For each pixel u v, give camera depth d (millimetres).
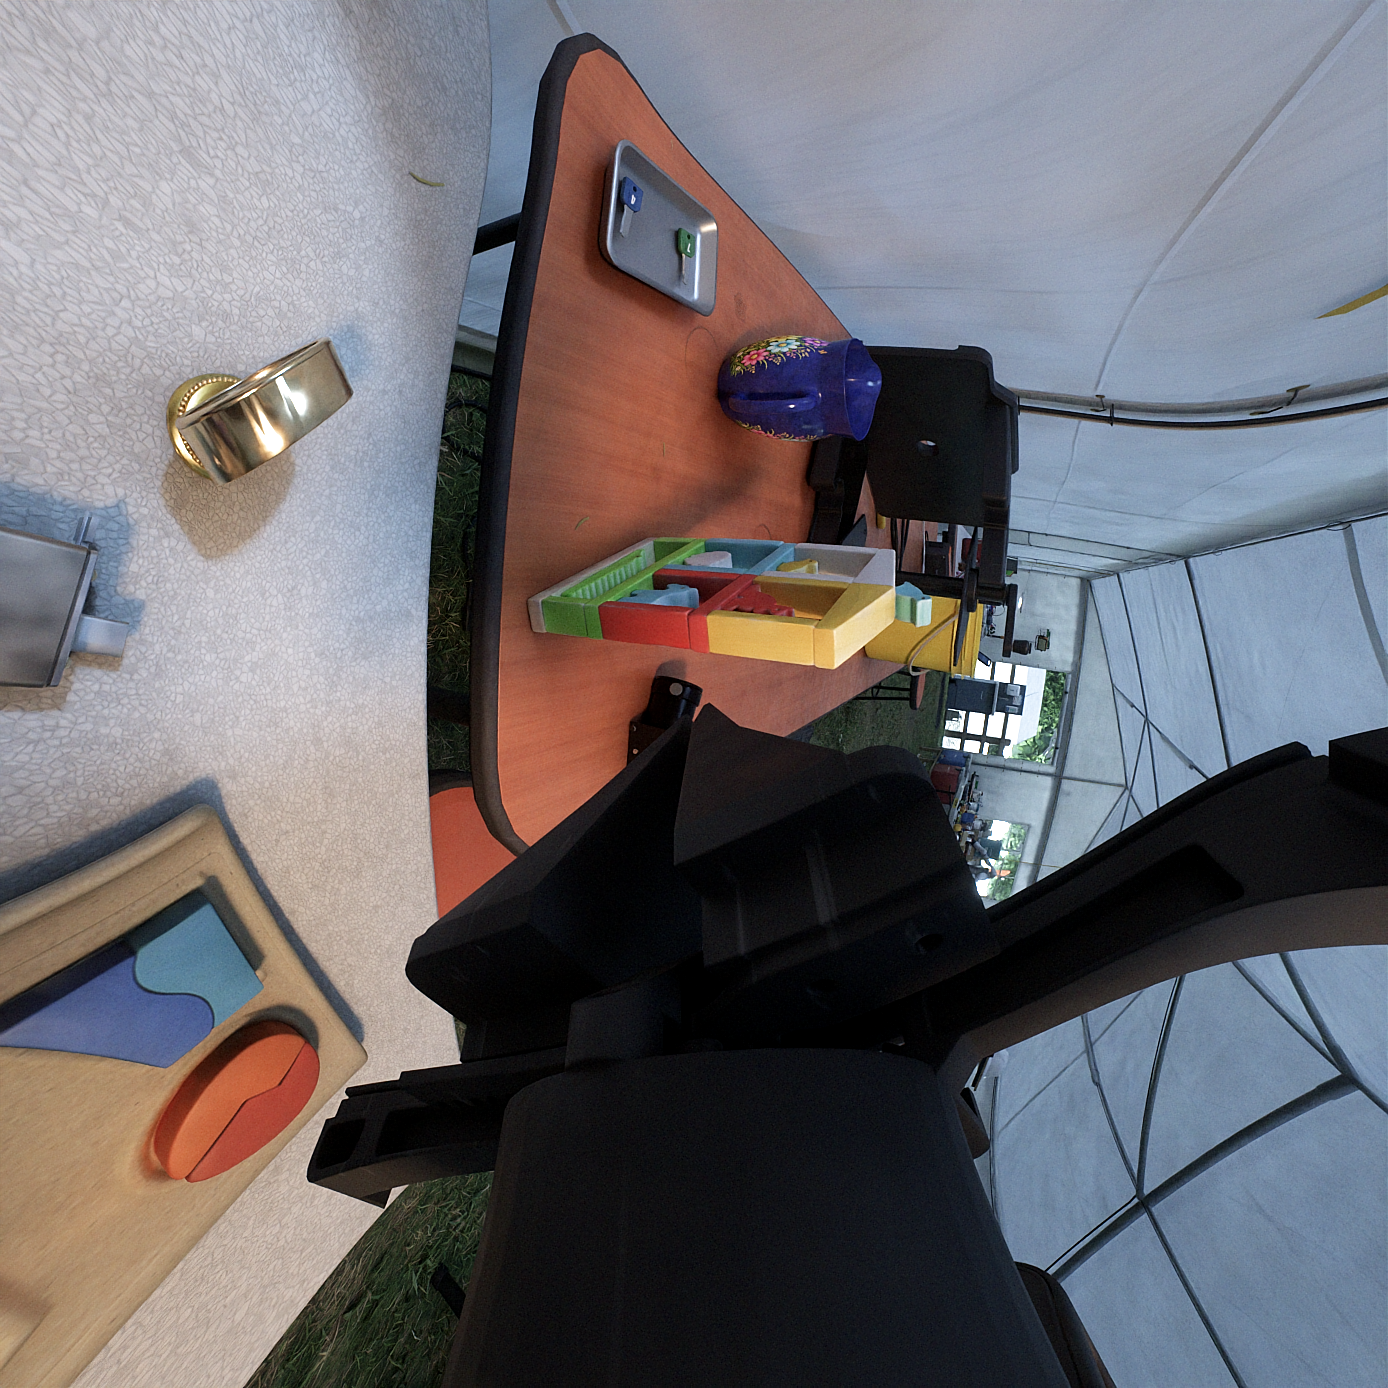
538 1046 82
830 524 806
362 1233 308
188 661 208
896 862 64
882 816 70
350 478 269
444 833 733
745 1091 51
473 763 391
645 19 372
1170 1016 3448
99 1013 174
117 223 173
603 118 356
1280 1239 3200
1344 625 1975
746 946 66
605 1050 57
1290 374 822
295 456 238
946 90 406
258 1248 260
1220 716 3185
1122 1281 3707
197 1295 245
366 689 298
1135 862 64
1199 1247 3443
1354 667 1989
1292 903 52
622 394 445
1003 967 69
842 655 322
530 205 332
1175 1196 3616
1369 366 822
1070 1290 3964
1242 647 2752
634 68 404
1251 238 555
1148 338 732
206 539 207
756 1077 52
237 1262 254
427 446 306
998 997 67
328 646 274
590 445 424
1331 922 54
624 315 428
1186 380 849
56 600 149
